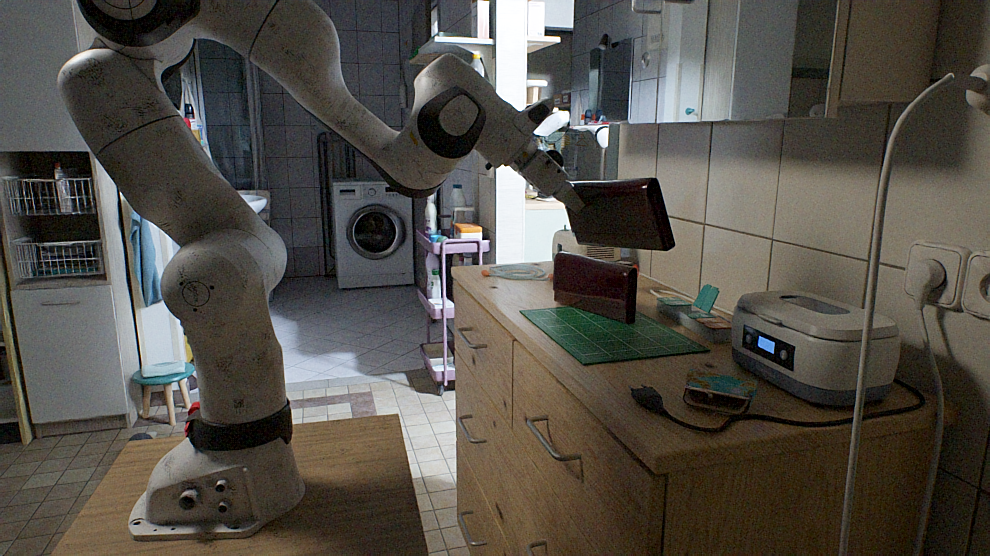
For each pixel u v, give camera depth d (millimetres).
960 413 798
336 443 1042
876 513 803
